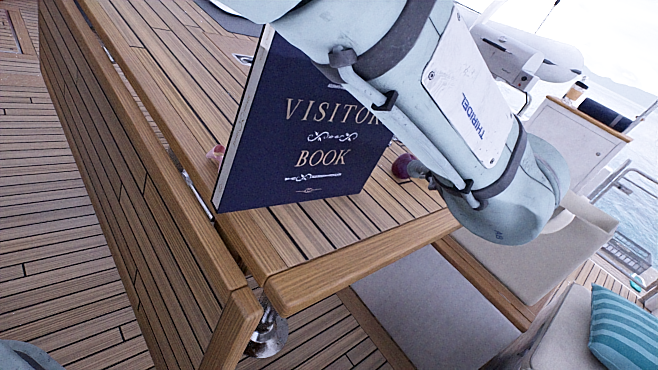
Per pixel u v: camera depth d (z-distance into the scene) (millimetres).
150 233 559
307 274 412
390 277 1287
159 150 531
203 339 456
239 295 388
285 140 413
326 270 429
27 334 878
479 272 1100
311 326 1219
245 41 1038
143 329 644
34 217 1133
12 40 1891
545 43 3531
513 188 261
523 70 2376
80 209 1224
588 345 905
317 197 535
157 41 781
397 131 216
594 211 1061
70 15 783
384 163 744
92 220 1208
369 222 548
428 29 164
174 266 501
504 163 244
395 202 630
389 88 173
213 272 413
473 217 309
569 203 1098
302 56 347
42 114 1527
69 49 826
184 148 510
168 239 506
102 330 951
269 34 324
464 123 202
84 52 731
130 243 644
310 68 363
